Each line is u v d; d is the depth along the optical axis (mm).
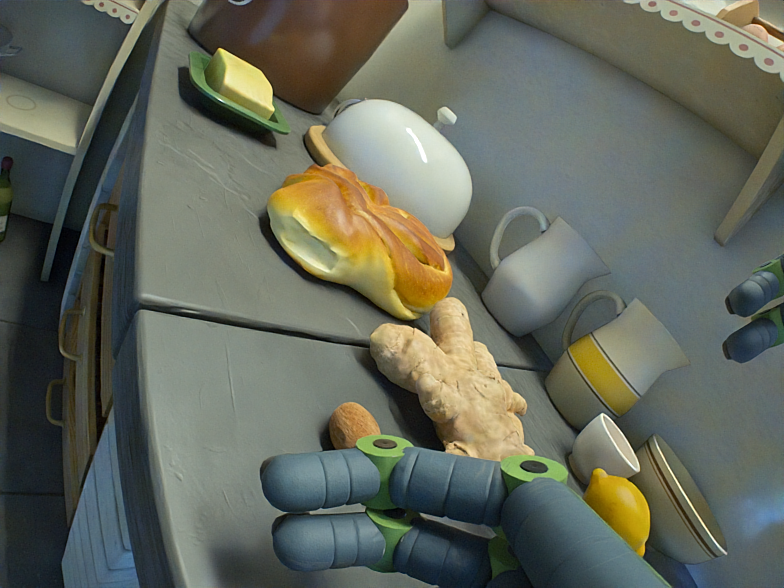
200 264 174
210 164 249
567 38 568
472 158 680
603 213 508
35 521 529
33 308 814
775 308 123
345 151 416
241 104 328
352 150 412
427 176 413
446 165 424
